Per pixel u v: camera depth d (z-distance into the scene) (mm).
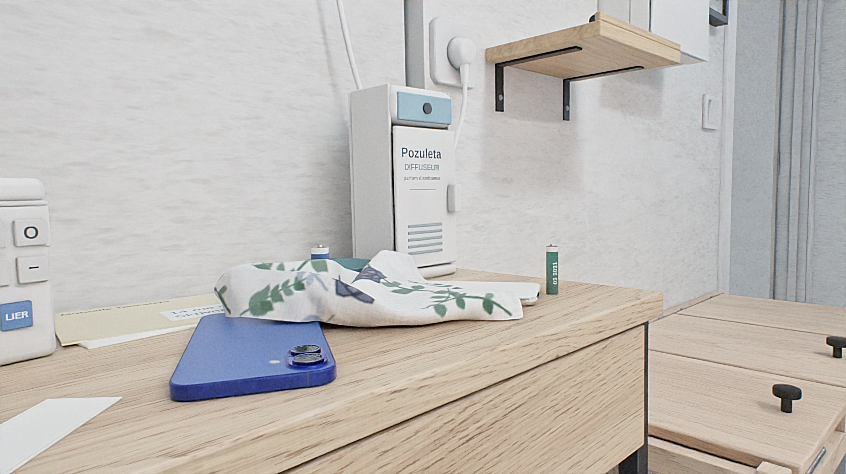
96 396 269
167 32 520
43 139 457
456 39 719
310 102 629
